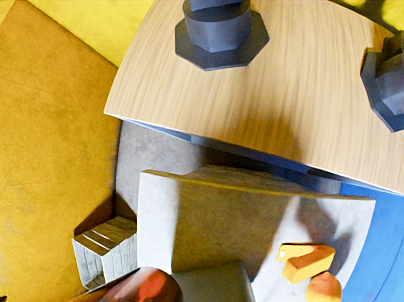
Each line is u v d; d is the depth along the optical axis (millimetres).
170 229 262
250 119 248
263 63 247
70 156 782
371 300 306
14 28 264
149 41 296
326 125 221
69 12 425
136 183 1227
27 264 399
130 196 1235
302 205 220
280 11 241
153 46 293
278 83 241
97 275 870
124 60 306
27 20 305
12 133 400
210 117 261
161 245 264
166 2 297
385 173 187
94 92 902
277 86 241
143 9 503
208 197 251
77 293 687
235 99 254
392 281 254
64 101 680
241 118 251
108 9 471
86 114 872
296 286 209
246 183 455
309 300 164
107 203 1167
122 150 1268
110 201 1207
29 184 502
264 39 239
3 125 350
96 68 861
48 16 397
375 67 188
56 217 662
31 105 480
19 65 361
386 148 189
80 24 528
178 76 276
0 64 269
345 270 188
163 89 281
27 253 420
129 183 1241
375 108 190
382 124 193
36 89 487
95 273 866
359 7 259
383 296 255
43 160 590
